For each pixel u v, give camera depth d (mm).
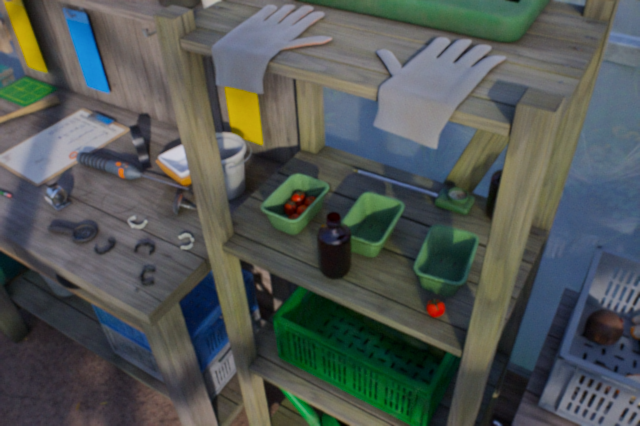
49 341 2195
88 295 1402
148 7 1228
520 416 1046
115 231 1348
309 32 861
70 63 1786
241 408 1827
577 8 899
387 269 1091
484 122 671
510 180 696
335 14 908
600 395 959
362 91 739
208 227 1138
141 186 1473
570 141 1013
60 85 1895
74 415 1953
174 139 1630
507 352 1435
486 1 827
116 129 1672
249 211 1231
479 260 1099
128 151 1594
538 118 629
